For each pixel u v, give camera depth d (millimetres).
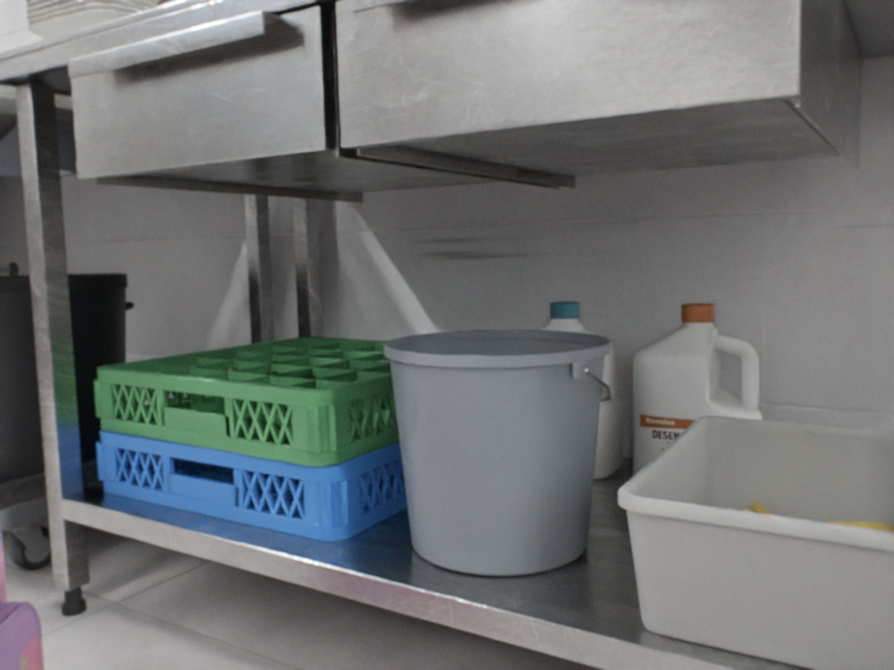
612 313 1403
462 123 739
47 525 1679
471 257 1548
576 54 672
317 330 1715
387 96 781
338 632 1173
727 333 1300
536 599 825
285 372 1201
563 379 856
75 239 2244
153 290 2081
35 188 1168
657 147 946
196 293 1991
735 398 1204
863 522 913
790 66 584
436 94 751
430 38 748
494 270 1523
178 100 945
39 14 1130
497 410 844
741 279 1279
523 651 1105
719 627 708
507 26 704
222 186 1279
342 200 1542
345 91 809
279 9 841
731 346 1153
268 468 1044
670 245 1335
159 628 1199
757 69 597
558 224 1442
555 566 898
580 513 916
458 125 741
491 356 828
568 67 677
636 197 1359
